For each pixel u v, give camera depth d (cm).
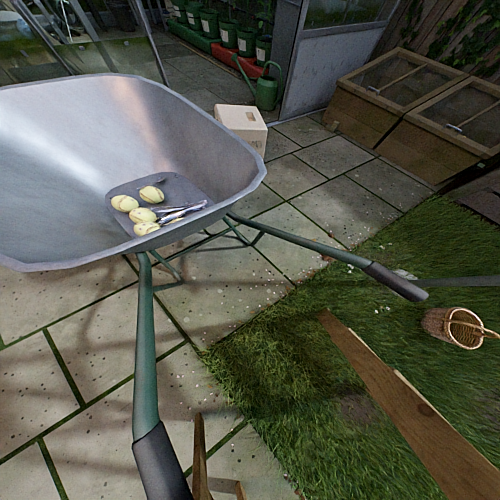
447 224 107.2
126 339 68.4
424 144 110.5
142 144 60.0
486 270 93.1
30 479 51.4
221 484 53.8
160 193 55.1
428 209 108.2
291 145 129.7
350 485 53.8
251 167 39.8
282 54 126.9
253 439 58.8
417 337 75.5
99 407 59.3
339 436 58.3
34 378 61.2
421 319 80.0
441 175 115.2
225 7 197.4
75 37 179.3
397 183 120.5
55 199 44.4
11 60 98.0
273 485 54.6
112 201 50.6
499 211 104.4
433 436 21.8
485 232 107.1
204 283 80.3
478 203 108.8
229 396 63.3
